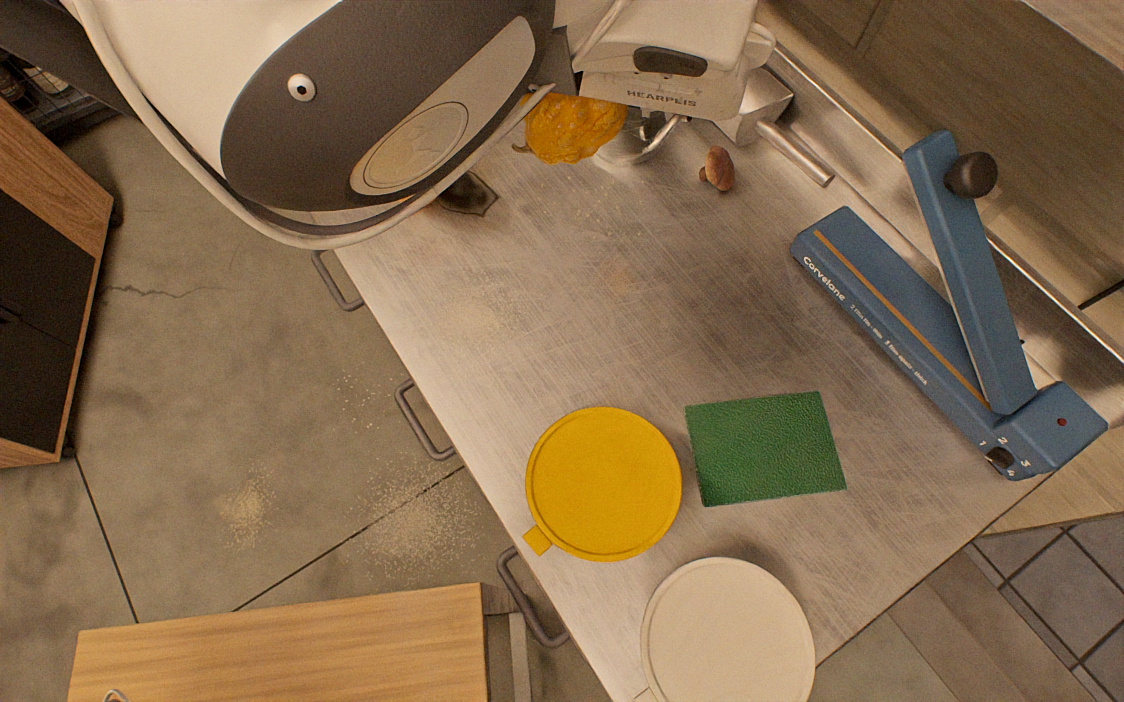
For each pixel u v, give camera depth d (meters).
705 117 0.354
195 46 0.141
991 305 0.557
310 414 1.605
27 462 1.477
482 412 0.663
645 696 0.464
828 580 0.595
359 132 0.154
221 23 0.137
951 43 0.595
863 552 0.605
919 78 0.642
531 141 0.414
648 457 0.533
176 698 0.657
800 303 0.711
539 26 0.174
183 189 1.886
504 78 0.183
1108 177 0.541
